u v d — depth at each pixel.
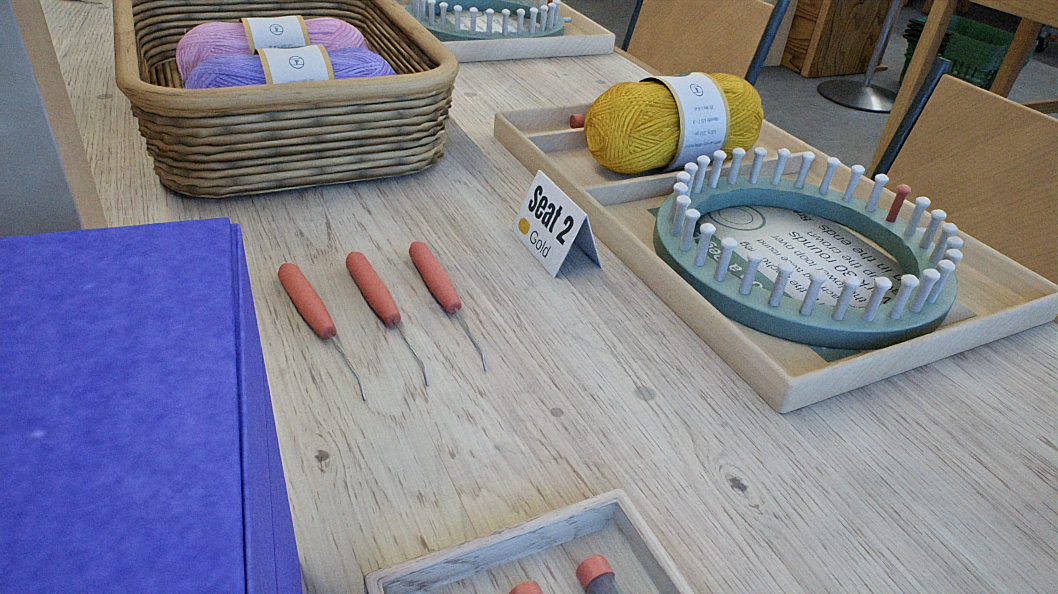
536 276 0.498
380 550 0.315
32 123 0.271
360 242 0.516
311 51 0.577
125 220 0.515
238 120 0.507
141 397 0.150
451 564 0.296
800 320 0.445
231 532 0.125
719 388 0.419
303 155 0.545
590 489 0.352
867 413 0.412
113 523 0.125
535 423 0.385
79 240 0.194
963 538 0.346
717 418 0.399
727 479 0.364
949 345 0.450
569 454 0.369
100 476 0.133
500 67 0.848
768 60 3.445
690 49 1.203
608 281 0.500
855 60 3.419
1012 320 0.472
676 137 0.597
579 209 0.484
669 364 0.433
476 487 0.347
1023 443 0.402
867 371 0.420
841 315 0.446
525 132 0.689
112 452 0.137
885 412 0.414
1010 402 0.430
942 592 0.321
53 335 0.163
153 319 0.170
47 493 0.129
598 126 0.596
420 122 0.570
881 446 0.391
